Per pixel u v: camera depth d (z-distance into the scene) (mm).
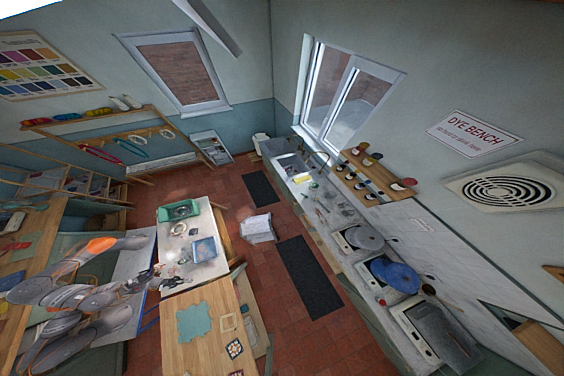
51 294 746
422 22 529
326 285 1839
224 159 2825
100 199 2095
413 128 716
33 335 1118
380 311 1065
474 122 531
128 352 1532
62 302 736
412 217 960
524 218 537
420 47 564
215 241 1411
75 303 738
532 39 379
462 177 617
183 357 984
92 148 1776
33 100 1289
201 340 1029
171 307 1132
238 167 2974
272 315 1688
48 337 776
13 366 1055
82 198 2102
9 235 1403
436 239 883
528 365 762
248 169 2941
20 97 1240
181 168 2893
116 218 2219
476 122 527
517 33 392
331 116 1314
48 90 1255
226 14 1185
